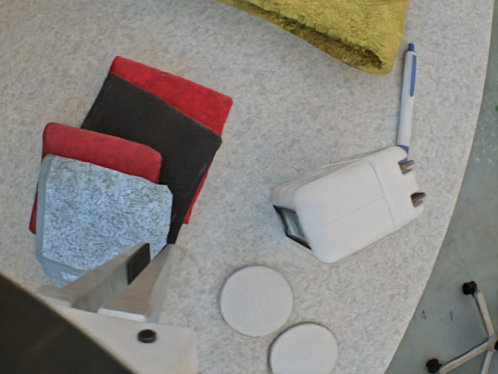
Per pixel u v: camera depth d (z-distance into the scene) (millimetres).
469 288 1237
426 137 312
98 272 168
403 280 308
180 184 268
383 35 258
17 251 272
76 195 244
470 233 1292
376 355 305
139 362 97
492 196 1308
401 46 311
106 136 255
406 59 305
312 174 258
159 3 288
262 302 288
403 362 1257
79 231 251
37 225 252
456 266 1284
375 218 204
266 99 297
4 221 271
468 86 319
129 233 250
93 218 248
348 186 203
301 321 298
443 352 1278
